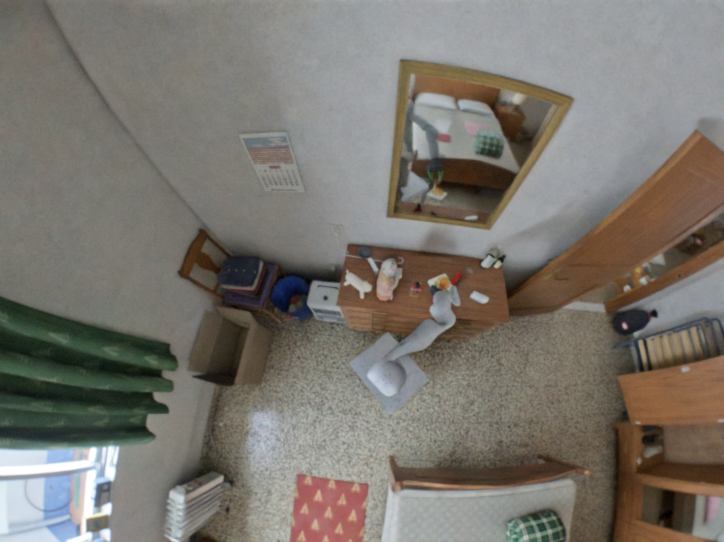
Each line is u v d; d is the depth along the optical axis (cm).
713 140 40.3
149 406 94.6
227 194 123.8
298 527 135.2
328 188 114.9
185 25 44.9
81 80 47.2
